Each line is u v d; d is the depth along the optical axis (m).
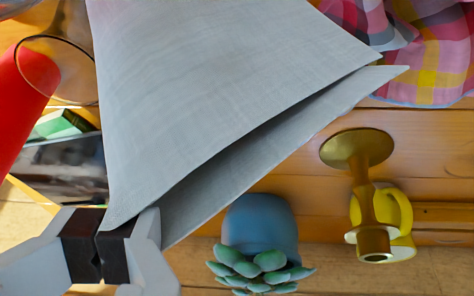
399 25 0.205
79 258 0.086
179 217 0.113
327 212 0.537
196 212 0.111
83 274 0.088
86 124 0.386
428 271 0.608
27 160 0.428
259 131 0.137
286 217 0.469
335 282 0.611
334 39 0.140
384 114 0.333
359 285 0.604
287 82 0.121
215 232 0.654
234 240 0.452
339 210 0.527
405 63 0.267
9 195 0.787
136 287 0.066
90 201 0.520
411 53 0.264
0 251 0.696
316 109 0.118
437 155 0.384
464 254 0.623
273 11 0.147
